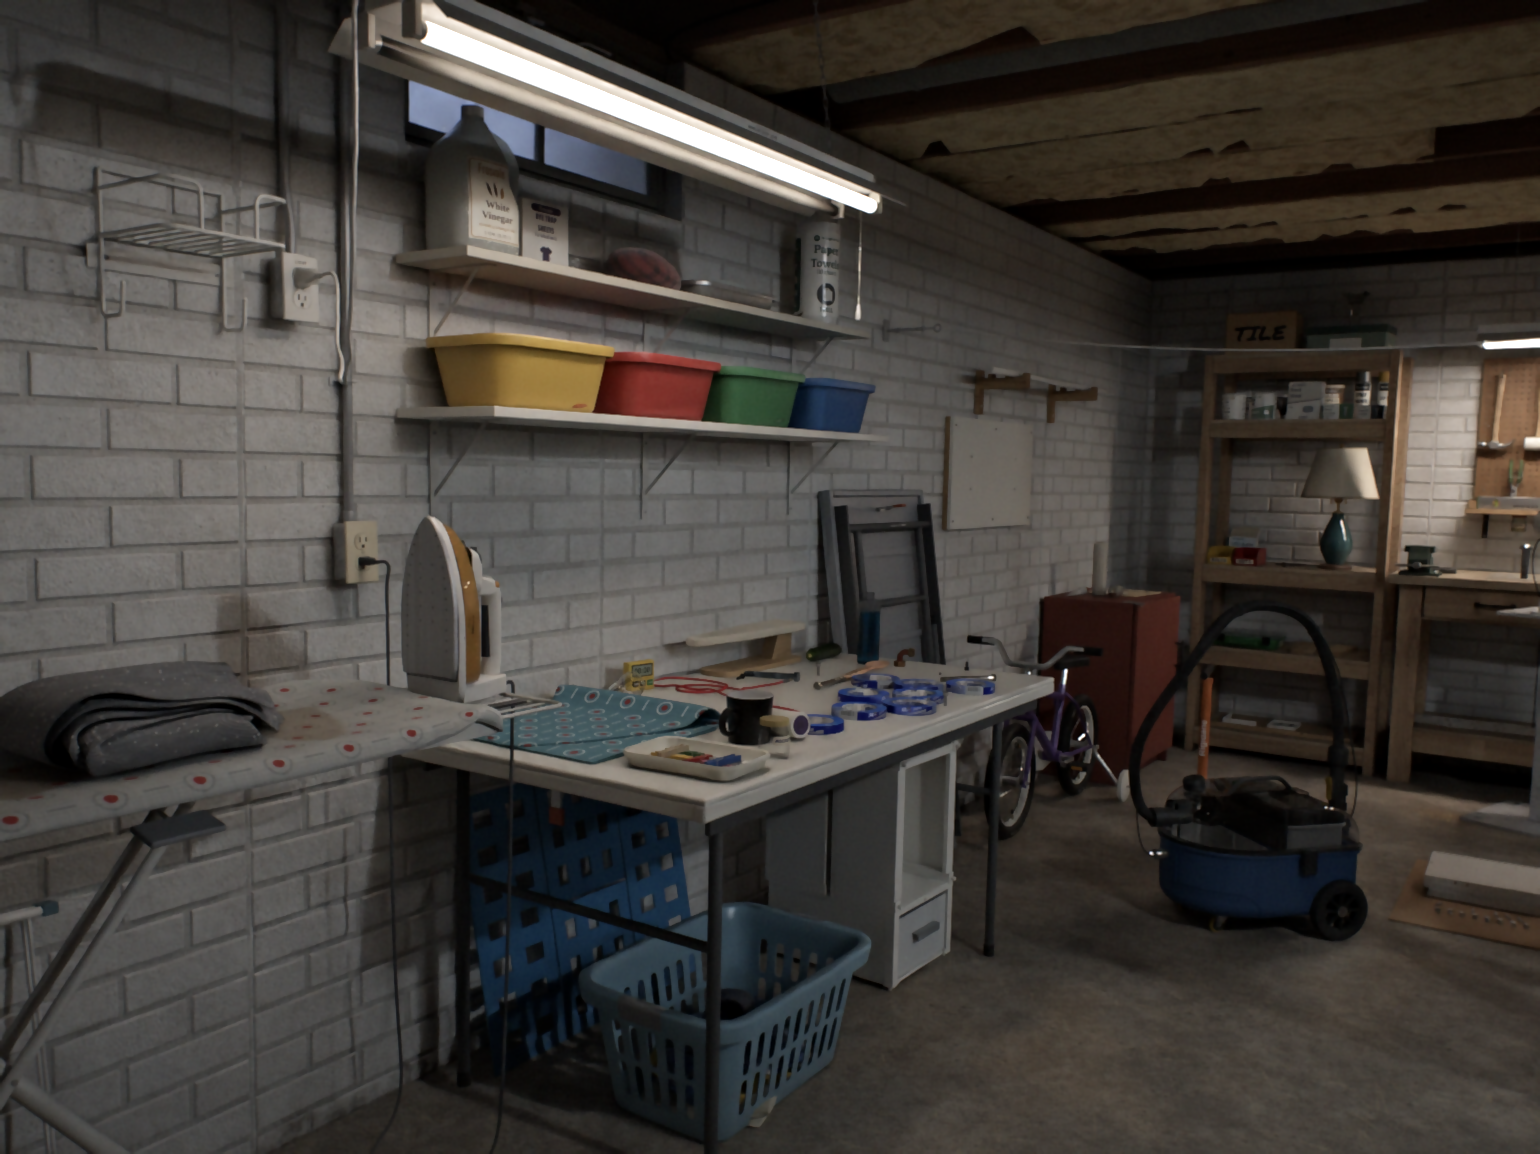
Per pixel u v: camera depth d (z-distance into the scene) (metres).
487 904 2.563
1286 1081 2.579
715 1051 2.111
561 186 2.748
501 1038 2.547
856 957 2.525
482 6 1.664
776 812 3.147
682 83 2.995
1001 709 2.916
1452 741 5.066
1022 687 3.037
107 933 1.469
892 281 3.930
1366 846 4.263
